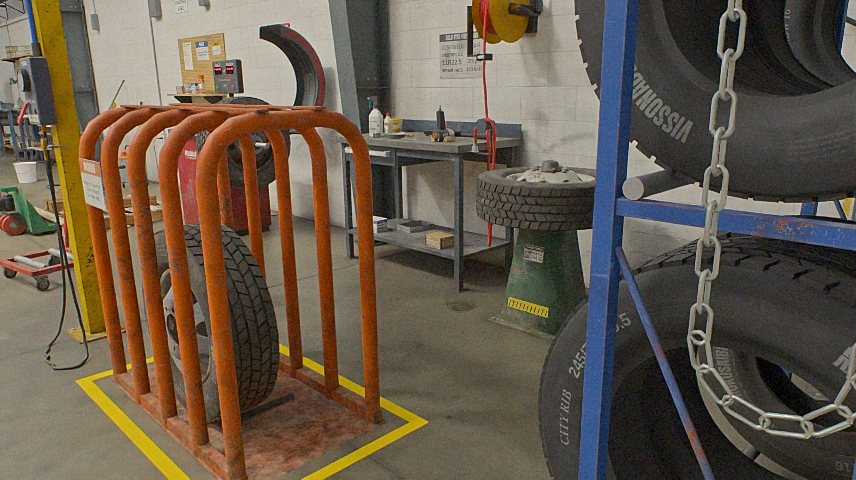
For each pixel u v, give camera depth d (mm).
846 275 995
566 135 3716
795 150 933
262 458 2095
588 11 1134
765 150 962
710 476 1052
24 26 11705
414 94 4575
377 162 4085
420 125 4519
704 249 1140
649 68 1074
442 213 4603
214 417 2198
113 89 8985
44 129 2896
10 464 2091
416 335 3122
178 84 7405
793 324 979
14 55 11896
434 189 4615
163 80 7689
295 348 2627
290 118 1825
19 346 3057
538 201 2773
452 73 4265
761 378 1843
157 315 2173
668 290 1122
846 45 2646
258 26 5910
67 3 9098
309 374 2605
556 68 3678
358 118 4562
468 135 3928
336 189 5506
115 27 8481
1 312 3531
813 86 1368
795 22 1763
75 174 2986
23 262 4066
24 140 10577
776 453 1827
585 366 1176
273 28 4904
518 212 2835
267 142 5056
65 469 2059
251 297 2083
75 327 3292
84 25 9224
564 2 3559
